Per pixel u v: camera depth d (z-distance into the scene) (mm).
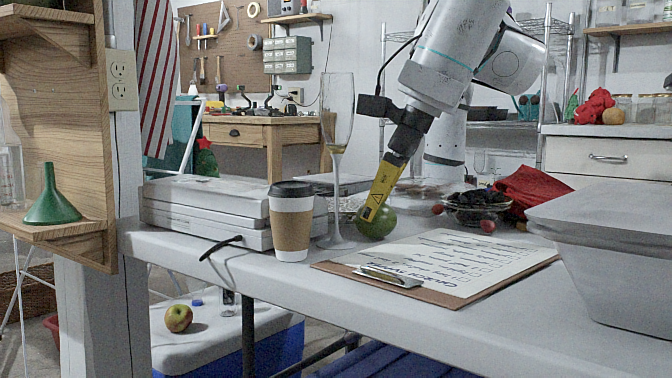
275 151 3320
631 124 2257
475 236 888
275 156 3324
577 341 509
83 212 986
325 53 3685
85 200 976
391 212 875
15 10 794
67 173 1009
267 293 714
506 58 886
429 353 562
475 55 801
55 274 1133
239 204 808
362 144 3574
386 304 600
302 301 673
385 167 815
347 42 3556
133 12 1081
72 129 976
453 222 1019
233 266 755
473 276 681
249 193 828
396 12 3295
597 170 2117
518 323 550
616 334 526
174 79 1169
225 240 789
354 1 3483
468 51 793
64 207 915
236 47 4212
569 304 603
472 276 681
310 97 3817
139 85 1129
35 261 3392
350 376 1172
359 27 3482
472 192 996
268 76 4024
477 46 795
